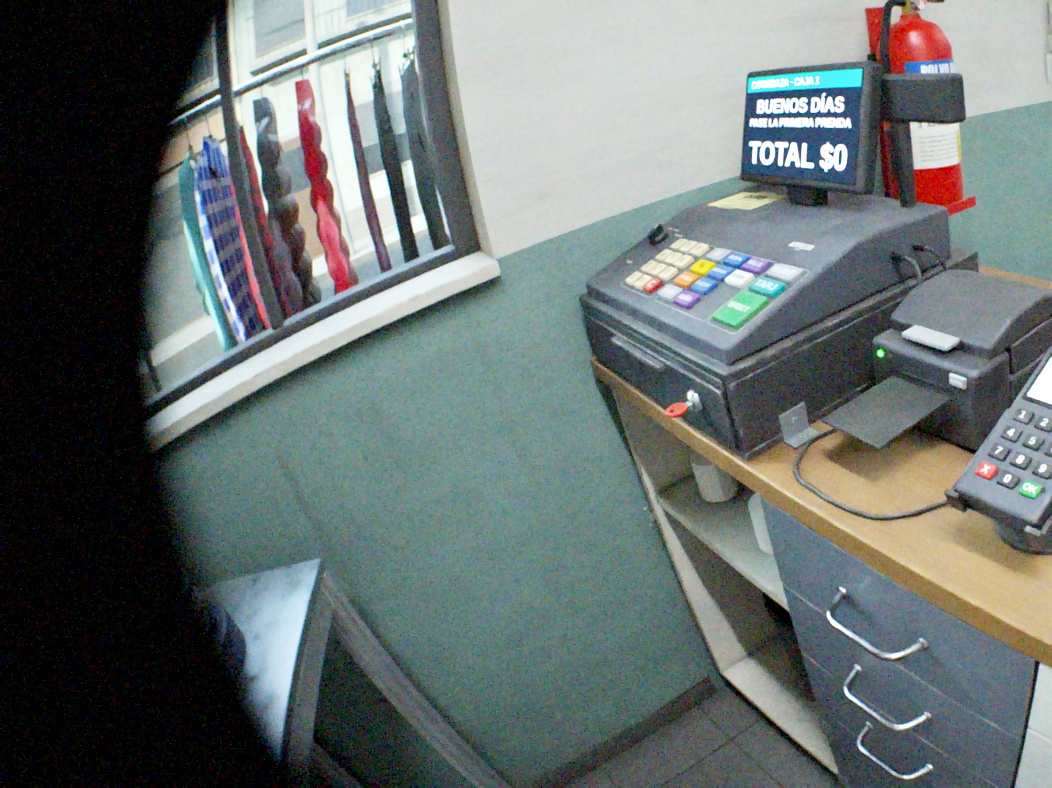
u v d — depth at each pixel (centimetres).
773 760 120.8
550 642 104.5
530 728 103.3
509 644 98.0
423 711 68.4
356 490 74.1
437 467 84.2
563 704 108.6
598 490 106.9
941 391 66.8
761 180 95.8
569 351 97.7
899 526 58.6
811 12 113.2
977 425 65.2
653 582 119.7
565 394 98.7
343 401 71.1
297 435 65.7
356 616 61.9
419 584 83.7
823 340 73.5
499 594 95.4
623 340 82.8
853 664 71.5
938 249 85.5
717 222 91.7
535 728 104.2
